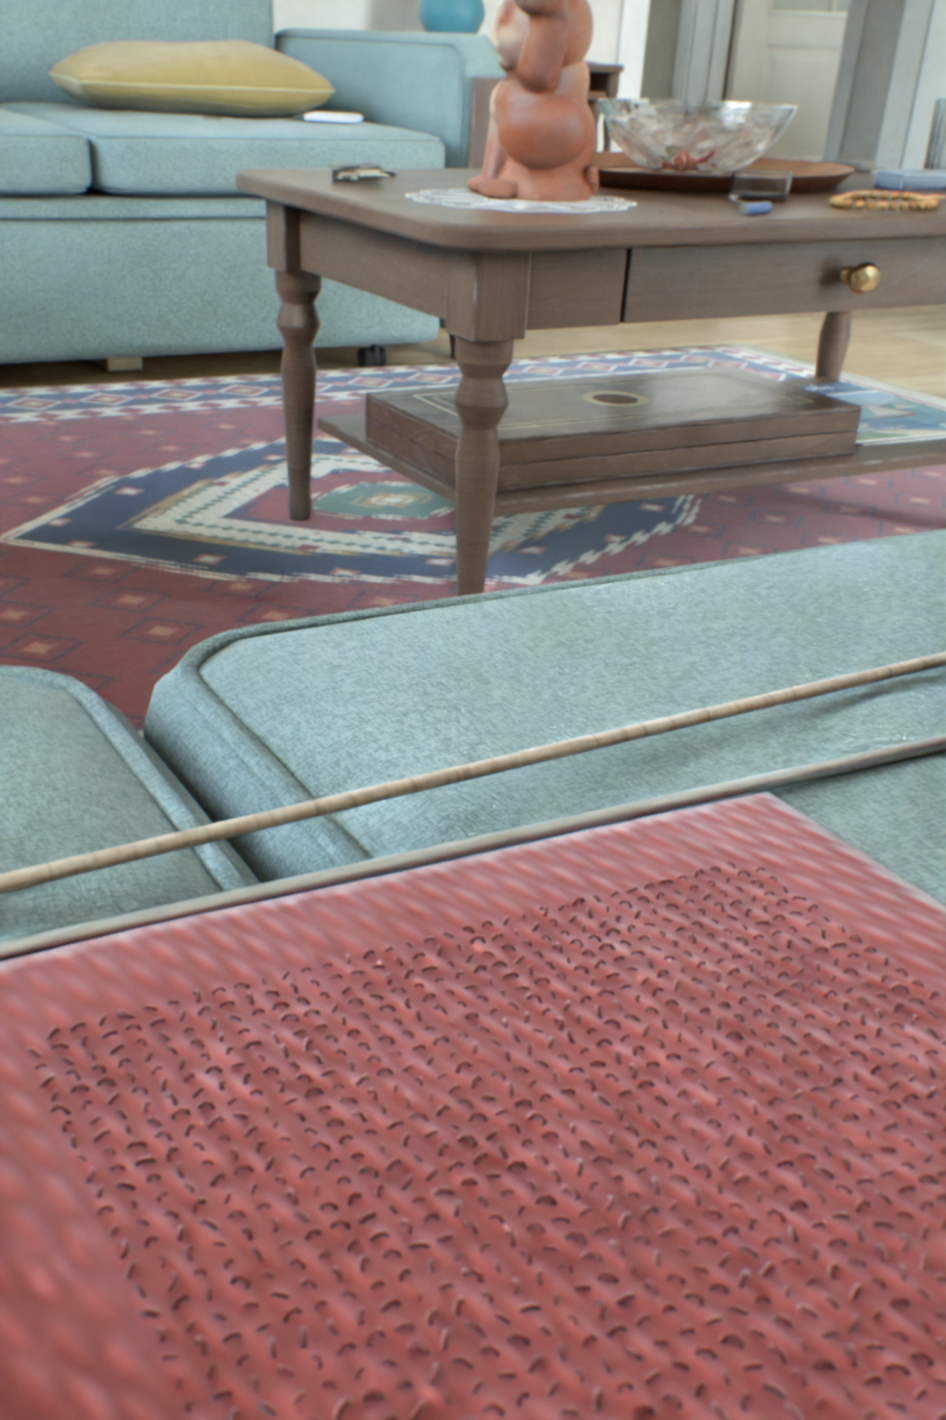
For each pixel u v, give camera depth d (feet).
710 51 17.632
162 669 4.526
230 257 8.108
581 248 4.221
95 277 7.829
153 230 7.864
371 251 4.906
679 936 0.820
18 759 1.047
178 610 4.996
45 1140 0.652
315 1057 0.714
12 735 1.085
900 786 1.008
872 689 1.182
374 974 0.778
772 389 5.631
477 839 0.903
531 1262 0.599
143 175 7.671
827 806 0.983
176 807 1.049
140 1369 0.545
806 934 0.829
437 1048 0.724
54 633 4.765
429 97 8.535
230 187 7.910
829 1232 0.621
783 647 1.281
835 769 1.016
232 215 8.009
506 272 4.262
